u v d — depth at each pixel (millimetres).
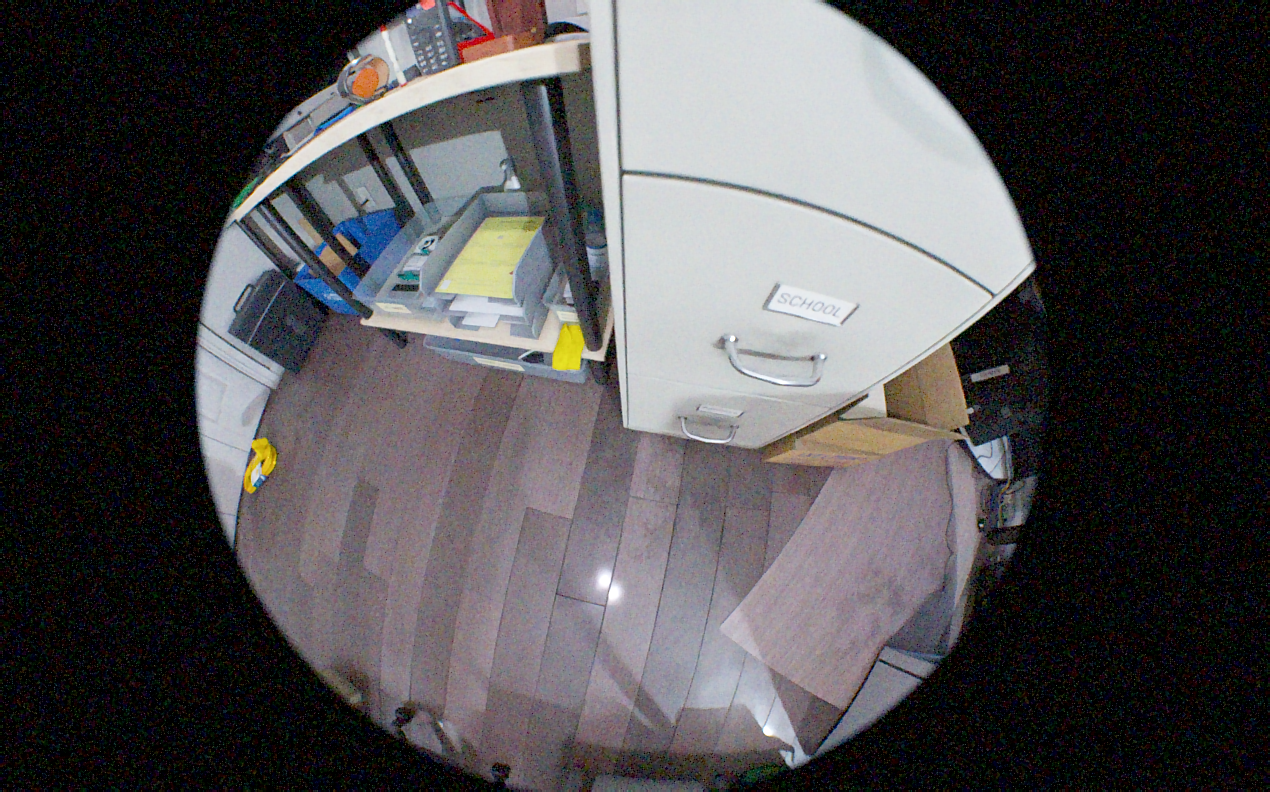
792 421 483
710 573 590
